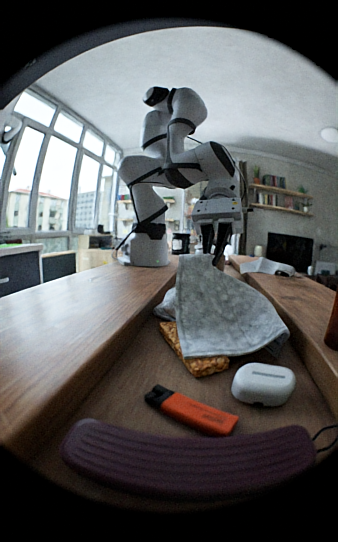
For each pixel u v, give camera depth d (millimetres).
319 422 71
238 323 239
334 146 1495
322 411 81
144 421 110
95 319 219
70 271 2000
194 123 468
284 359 185
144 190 592
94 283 385
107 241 2899
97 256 2257
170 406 118
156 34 504
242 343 207
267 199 2730
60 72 732
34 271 753
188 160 427
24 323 169
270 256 2820
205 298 269
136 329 253
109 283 394
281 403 108
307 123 1339
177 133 476
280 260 2791
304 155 2248
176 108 440
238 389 130
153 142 579
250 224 2991
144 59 836
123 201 3148
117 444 63
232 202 371
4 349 109
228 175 430
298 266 2731
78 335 175
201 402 135
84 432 66
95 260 2270
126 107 1715
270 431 67
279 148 2354
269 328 202
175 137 474
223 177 432
